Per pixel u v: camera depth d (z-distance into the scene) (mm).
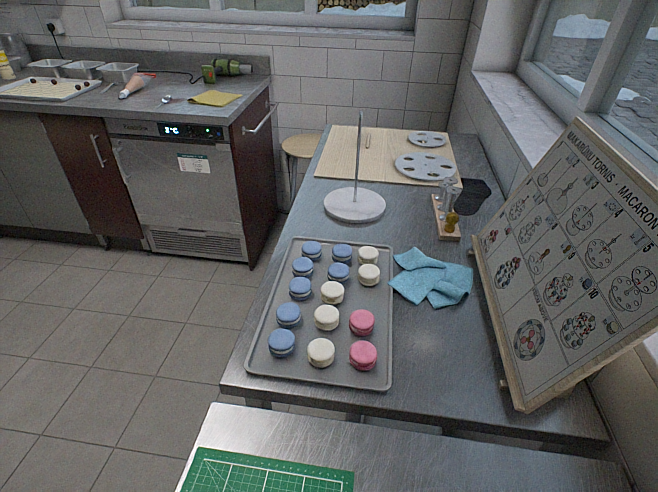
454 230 921
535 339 591
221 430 549
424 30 1892
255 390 603
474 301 761
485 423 565
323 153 1295
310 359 628
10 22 2165
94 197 1998
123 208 2016
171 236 2132
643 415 499
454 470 511
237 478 497
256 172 2051
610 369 572
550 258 628
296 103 2210
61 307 1931
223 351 1731
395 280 787
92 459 1358
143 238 2135
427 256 872
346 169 1202
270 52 2060
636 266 474
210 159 1768
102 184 1938
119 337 1785
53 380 1603
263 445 533
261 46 2048
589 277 537
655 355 495
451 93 2052
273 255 867
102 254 2266
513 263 720
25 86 1871
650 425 485
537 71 1455
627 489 496
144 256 2258
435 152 1315
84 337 1782
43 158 1892
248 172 1921
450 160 1236
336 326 693
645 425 493
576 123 698
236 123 1692
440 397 595
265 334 685
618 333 463
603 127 987
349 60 2026
